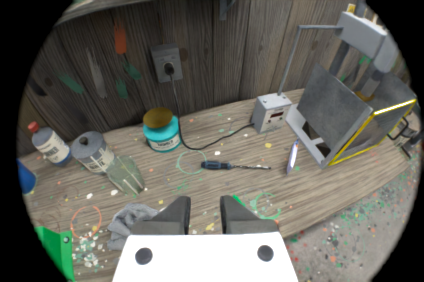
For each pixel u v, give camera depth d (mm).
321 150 701
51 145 570
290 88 999
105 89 648
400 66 1200
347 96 490
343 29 541
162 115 647
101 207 566
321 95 586
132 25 520
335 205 586
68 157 653
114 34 520
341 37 560
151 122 625
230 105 891
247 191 616
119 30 515
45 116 626
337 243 1253
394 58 442
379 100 666
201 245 64
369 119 450
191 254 61
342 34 552
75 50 507
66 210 550
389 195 1481
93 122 739
